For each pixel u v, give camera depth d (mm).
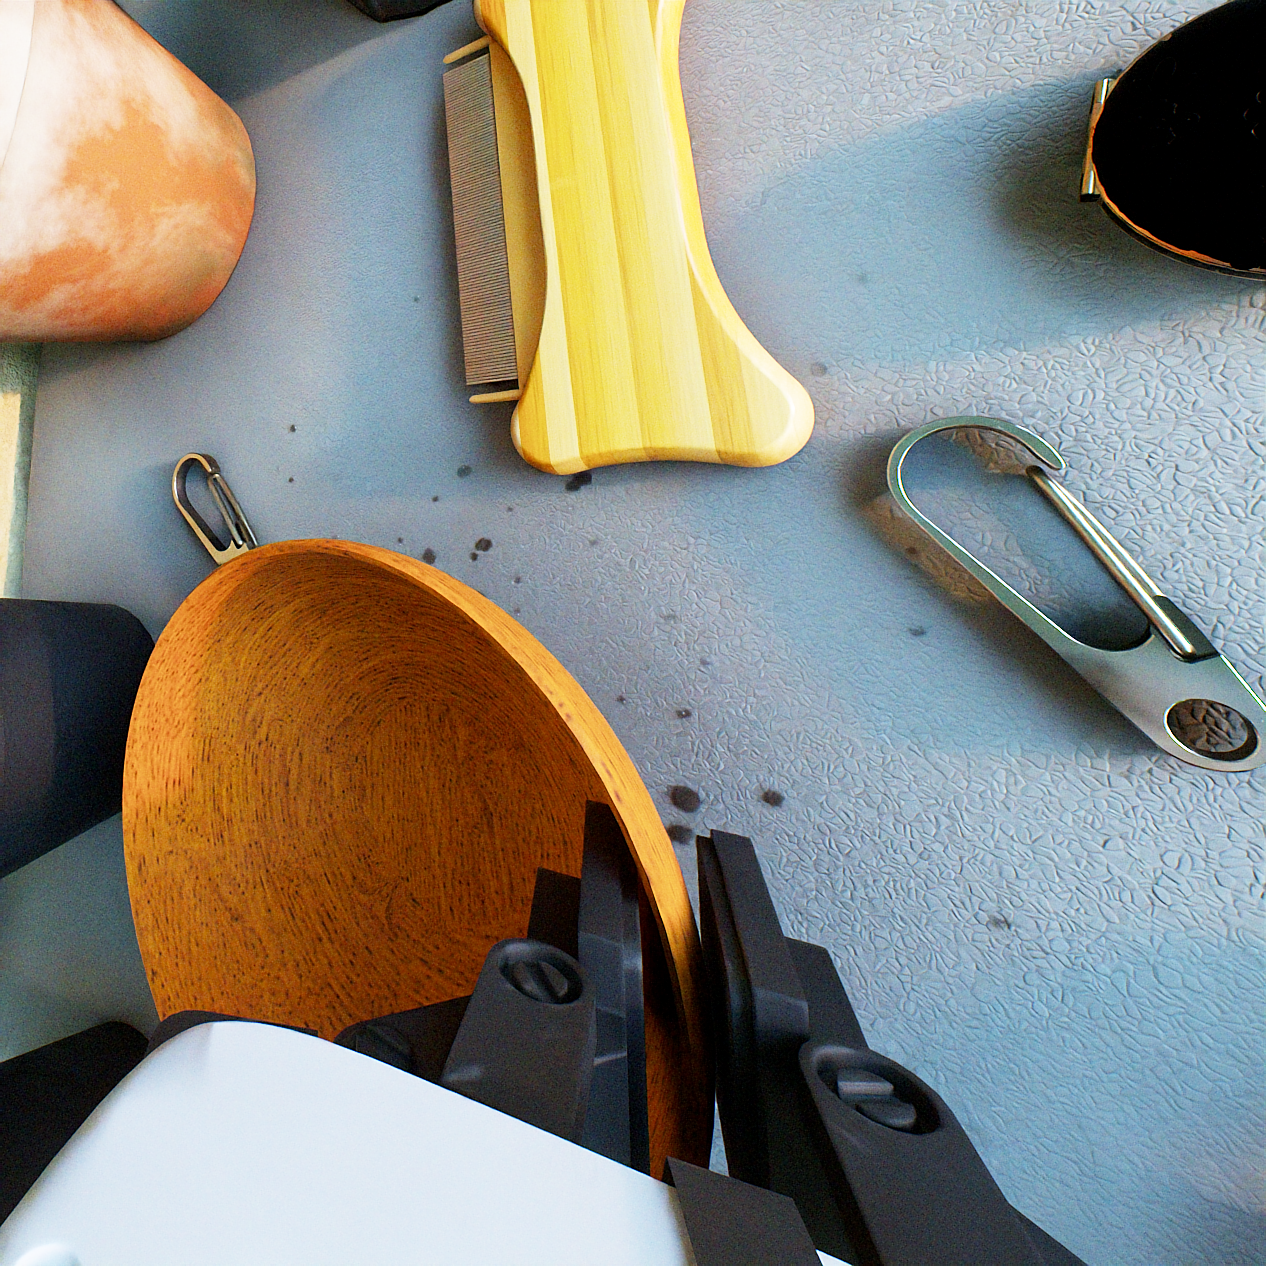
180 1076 64
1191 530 103
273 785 182
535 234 170
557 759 142
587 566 157
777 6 149
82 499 294
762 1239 51
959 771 115
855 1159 65
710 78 156
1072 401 113
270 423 229
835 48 141
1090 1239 99
